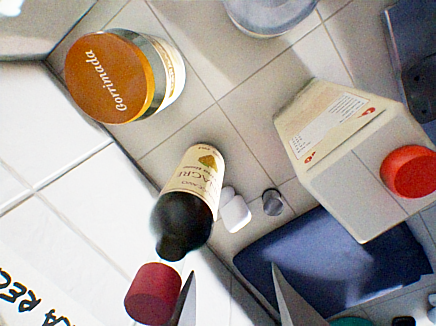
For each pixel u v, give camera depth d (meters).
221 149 0.352
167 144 0.356
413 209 0.158
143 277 0.150
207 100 0.326
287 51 0.295
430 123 0.300
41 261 0.200
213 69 0.310
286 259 0.401
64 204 0.242
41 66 0.316
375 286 0.408
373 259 0.393
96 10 0.295
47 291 0.192
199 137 0.348
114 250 0.263
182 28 0.294
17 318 0.169
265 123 0.332
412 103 0.283
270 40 0.292
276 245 0.383
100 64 0.199
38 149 0.250
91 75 0.203
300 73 0.303
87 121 0.334
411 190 0.139
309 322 0.156
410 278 0.394
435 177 0.135
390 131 0.140
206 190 0.233
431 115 0.286
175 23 0.293
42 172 0.241
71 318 0.196
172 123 0.343
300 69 0.301
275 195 0.353
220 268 0.421
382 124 0.139
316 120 0.203
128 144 0.362
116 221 0.286
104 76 0.202
